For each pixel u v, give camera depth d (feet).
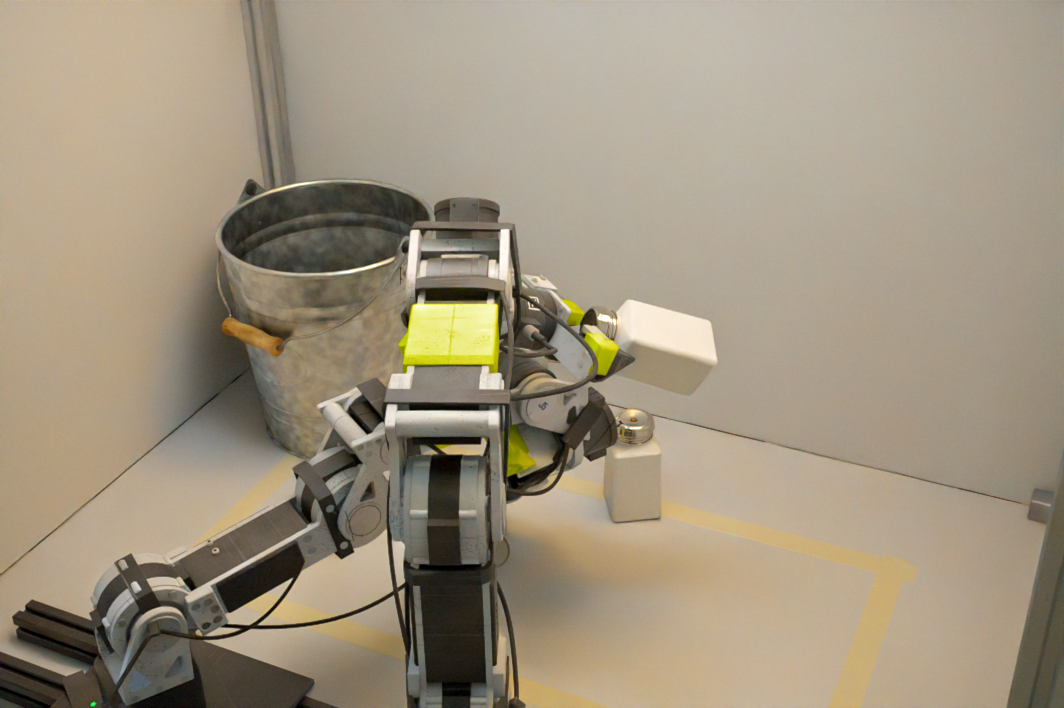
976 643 4.535
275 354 5.089
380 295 5.072
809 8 4.604
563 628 4.631
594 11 4.947
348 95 5.596
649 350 4.187
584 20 4.981
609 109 5.111
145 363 5.418
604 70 5.043
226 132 5.582
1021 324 4.819
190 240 5.515
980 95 4.500
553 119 5.235
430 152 5.556
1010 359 4.901
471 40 5.224
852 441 5.351
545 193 5.412
